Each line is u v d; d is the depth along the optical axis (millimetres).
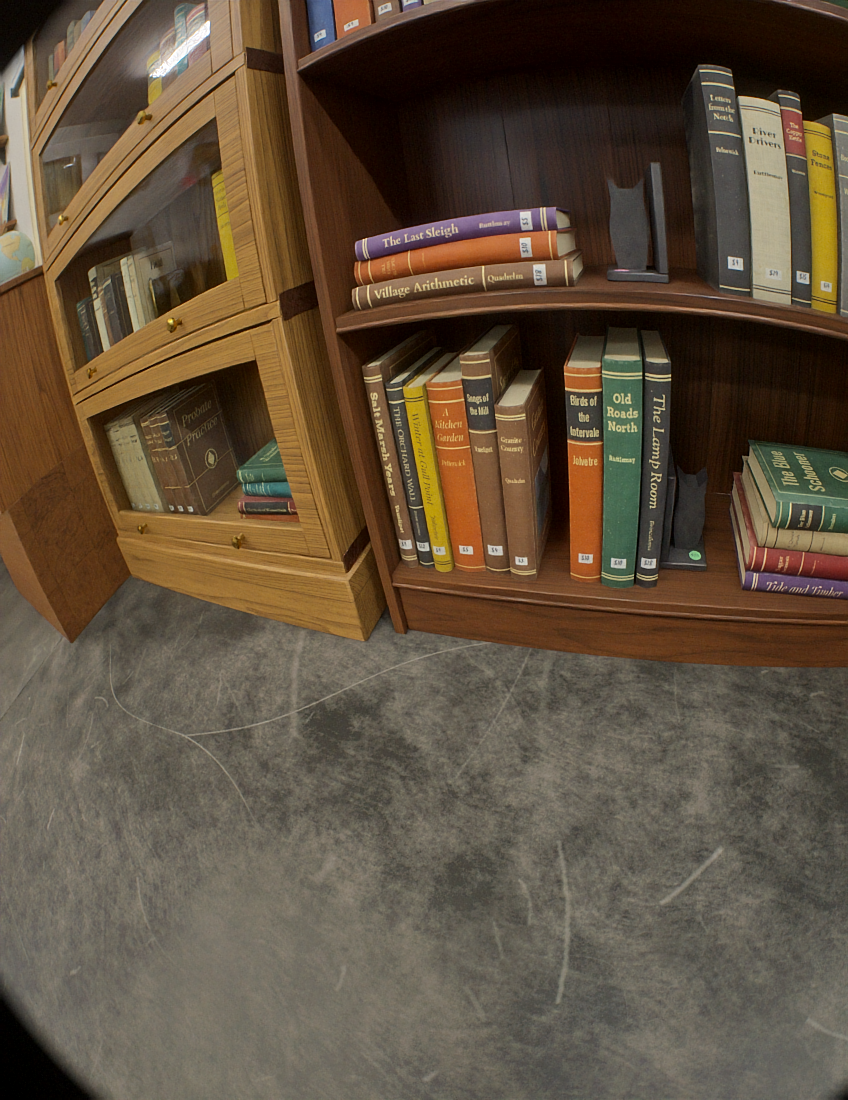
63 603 829
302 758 596
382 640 767
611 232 460
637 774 509
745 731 509
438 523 659
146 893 399
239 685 717
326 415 637
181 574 909
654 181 384
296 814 524
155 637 842
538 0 270
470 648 727
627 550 581
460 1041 289
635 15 278
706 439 713
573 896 406
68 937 299
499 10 293
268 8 324
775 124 264
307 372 586
